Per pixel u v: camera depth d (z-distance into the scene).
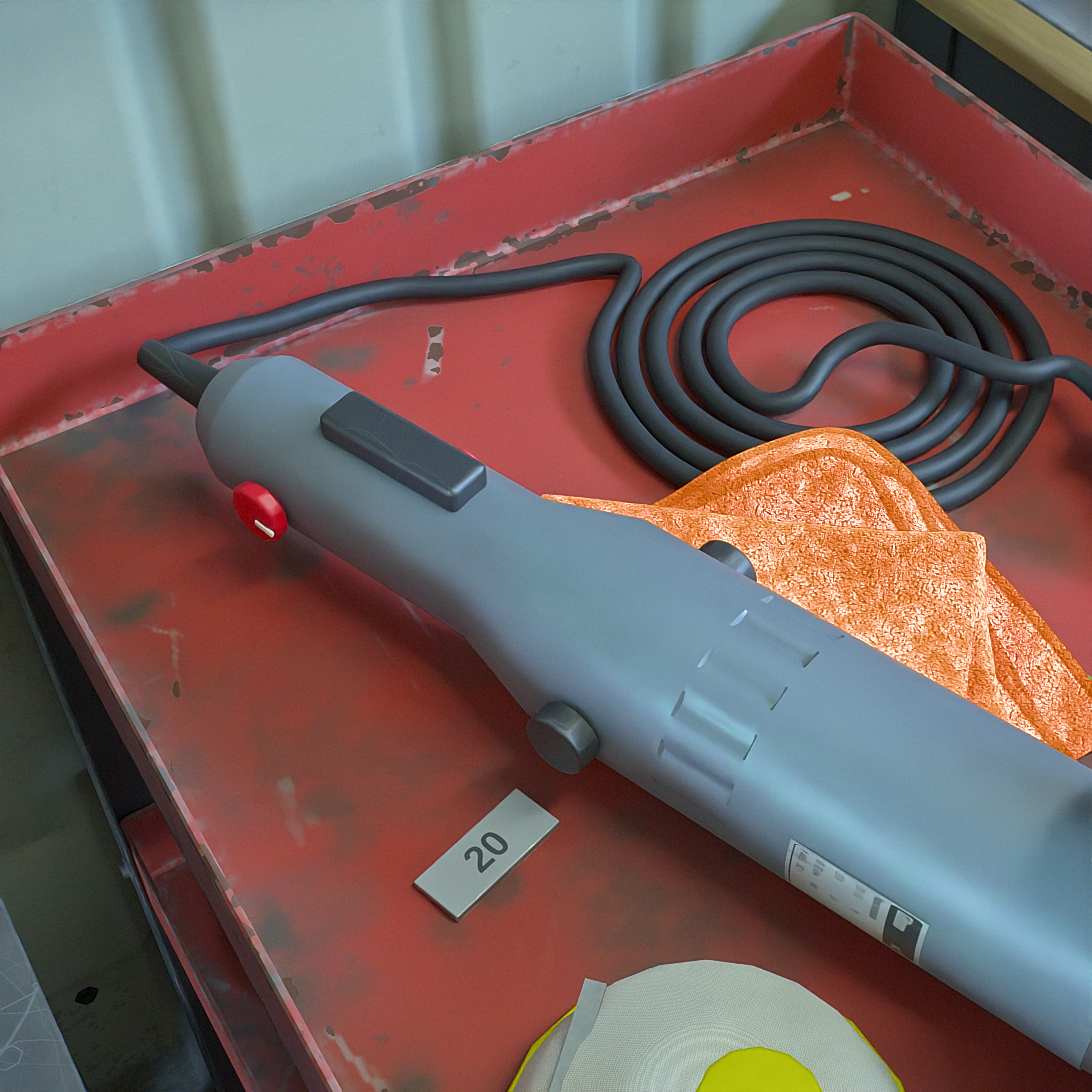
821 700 0.487
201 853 0.489
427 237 0.718
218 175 0.724
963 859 0.459
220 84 0.691
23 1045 0.398
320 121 0.727
